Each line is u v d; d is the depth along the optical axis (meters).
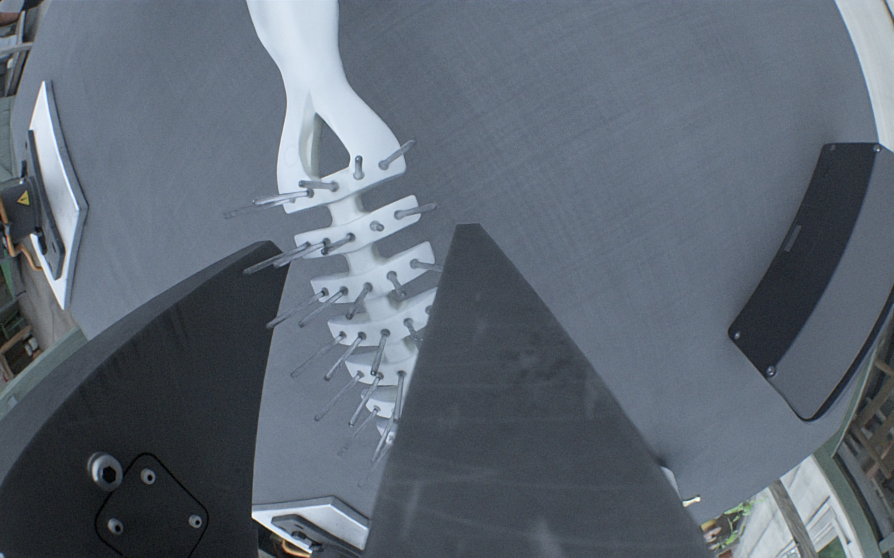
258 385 0.068
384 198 0.156
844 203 0.085
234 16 0.110
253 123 0.140
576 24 0.110
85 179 0.153
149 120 0.136
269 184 0.156
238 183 0.156
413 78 0.129
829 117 0.094
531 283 0.171
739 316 0.165
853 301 0.078
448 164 0.147
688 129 0.125
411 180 0.152
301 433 0.247
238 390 0.061
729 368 0.187
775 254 0.146
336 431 0.240
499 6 0.110
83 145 0.138
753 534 1.012
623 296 0.170
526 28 0.114
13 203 0.098
